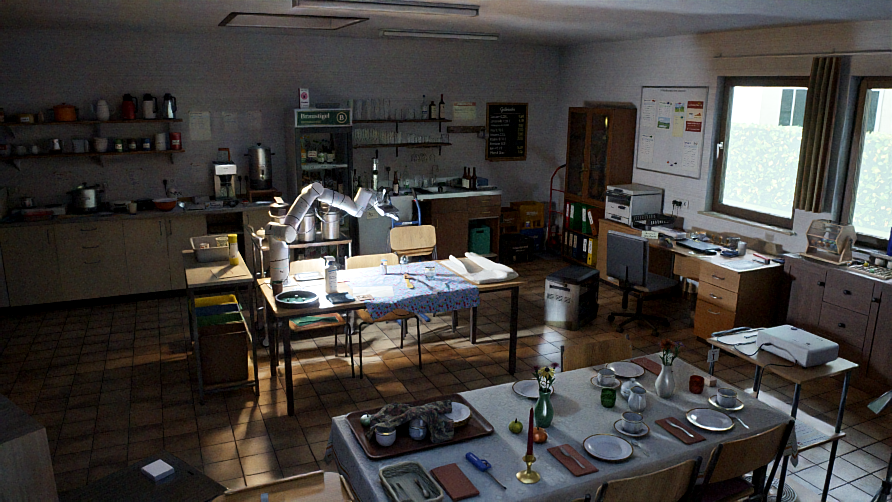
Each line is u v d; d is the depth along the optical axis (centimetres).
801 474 356.8
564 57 822.0
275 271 446.7
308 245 523.7
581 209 783.4
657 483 223.4
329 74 719.2
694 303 581.2
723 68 593.1
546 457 242.1
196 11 474.0
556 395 291.8
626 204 681.4
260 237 507.9
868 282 444.0
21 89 601.8
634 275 550.1
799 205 521.7
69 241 597.3
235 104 685.7
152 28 604.3
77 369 483.1
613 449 246.2
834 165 501.1
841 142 493.8
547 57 826.1
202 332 445.5
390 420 253.3
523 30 619.0
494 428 263.0
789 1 383.5
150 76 645.9
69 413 416.8
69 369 482.8
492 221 795.7
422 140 782.0
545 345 542.3
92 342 535.5
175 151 649.5
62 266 599.4
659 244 582.7
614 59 733.6
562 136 842.7
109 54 626.3
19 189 618.8
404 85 757.4
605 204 720.3
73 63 615.1
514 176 845.4
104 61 625.8
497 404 283.3
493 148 822.1
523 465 236.7
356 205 480.9
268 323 467.3
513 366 483.8
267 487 217.7
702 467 251.5
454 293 441.3
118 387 455.5
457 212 753.6
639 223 649.9
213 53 665.4
